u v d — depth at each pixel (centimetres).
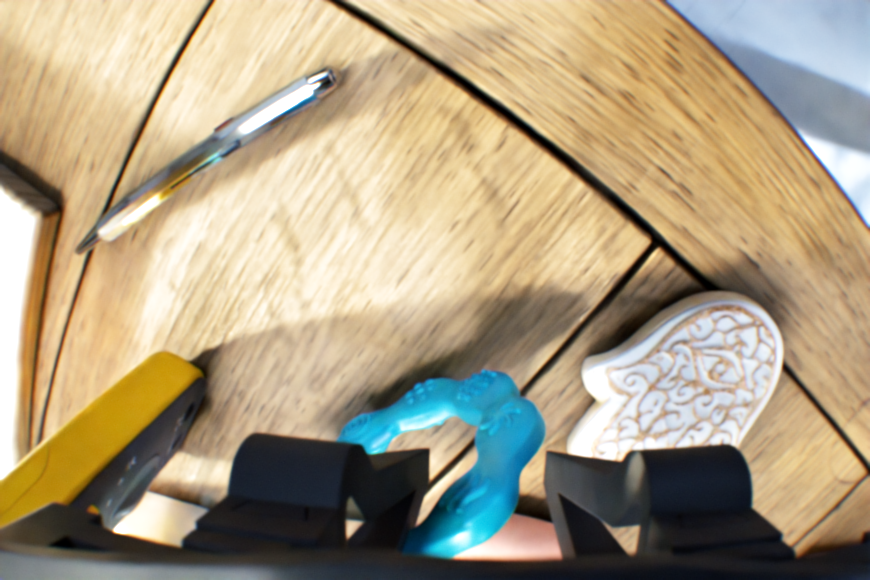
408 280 19.8
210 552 6.7
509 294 19.6
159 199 18.9
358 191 18.9
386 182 18.7
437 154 18.1
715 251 18.0
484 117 17.5
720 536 6.8
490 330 20.1
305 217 19.5
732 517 7.4
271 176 19.0
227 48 17.4
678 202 17.6
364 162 18.5
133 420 17.2
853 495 21.0
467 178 18.3
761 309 17.8
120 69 18.1
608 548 11.7
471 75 17.0
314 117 18.1
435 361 20.9
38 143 19.6
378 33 16.9
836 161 32.7
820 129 32.1
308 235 19.7
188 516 24.5
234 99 18.1
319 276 20.2
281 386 22.1
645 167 17.3
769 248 17.6
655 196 17.6
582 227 18.4
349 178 18.8
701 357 18.4
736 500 7.8
